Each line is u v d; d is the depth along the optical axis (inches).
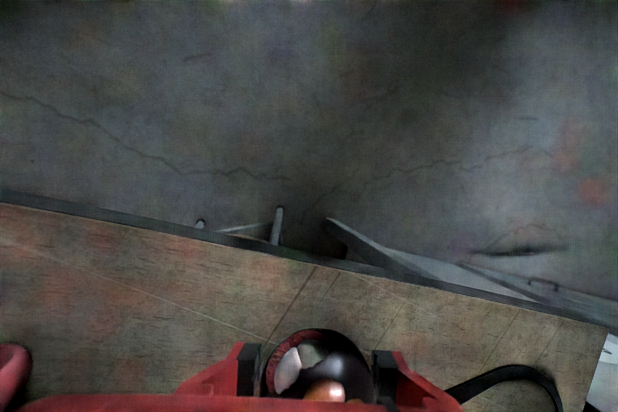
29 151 29.10
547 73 41.15
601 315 28.73
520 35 39.40
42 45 28.25
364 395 4.48
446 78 37.92
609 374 13.61
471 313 6.93
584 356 7.88
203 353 5.60
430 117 38.18
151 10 29.67
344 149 36.15
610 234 47.85
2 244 4.66
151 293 5.23
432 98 37.87
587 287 48.41
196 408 3.05
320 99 34.62
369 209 38.03
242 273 5.55
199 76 31.36
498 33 38.65
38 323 4.92
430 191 39.71
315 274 5.89
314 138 35.11
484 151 40.75
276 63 32.94
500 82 39.76
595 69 42.74
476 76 38.84
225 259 5.44
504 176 42.08
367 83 35.64
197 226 29.89
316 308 6.00
